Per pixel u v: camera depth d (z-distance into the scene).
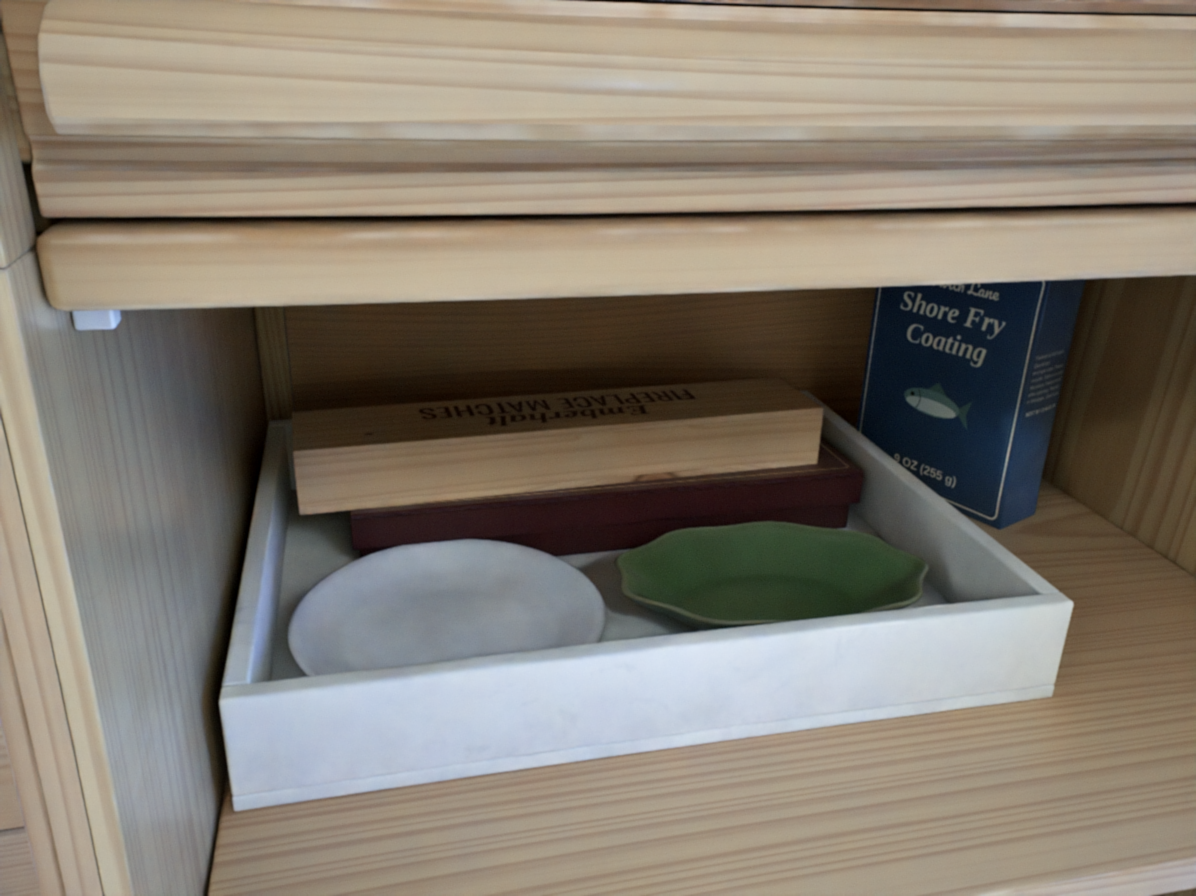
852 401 0.801
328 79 0.202
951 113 0.235
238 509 0.514
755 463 0.596
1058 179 0.275
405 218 0.245
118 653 0.265
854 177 0.260
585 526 0.565
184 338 0.393
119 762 0.259
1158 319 0.606
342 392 0.700
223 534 0.458
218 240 0.224
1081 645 0.519
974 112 0.237
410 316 0.691
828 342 0.776
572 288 0.247
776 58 0.225
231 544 0.481
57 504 0.223
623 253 0.247
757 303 0.749
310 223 0.235
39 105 0.212
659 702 0.424
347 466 0.524
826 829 0.395
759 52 0.225
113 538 0.267
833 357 0.782
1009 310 0.598
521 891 0.362
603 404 0.589
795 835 0.391
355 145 0.230
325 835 0.384
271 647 0.469
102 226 0.224
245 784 0.391
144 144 0.220
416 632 0.486
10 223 0.206
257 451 0.618
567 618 0.493
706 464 0.586
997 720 0.461
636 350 0.740
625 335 0.734
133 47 0.194
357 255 0.232
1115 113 0.245
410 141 0.231
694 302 0.737
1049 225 0.273
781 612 0.517
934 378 0.649
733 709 0.435
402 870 0.370
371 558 0.528
